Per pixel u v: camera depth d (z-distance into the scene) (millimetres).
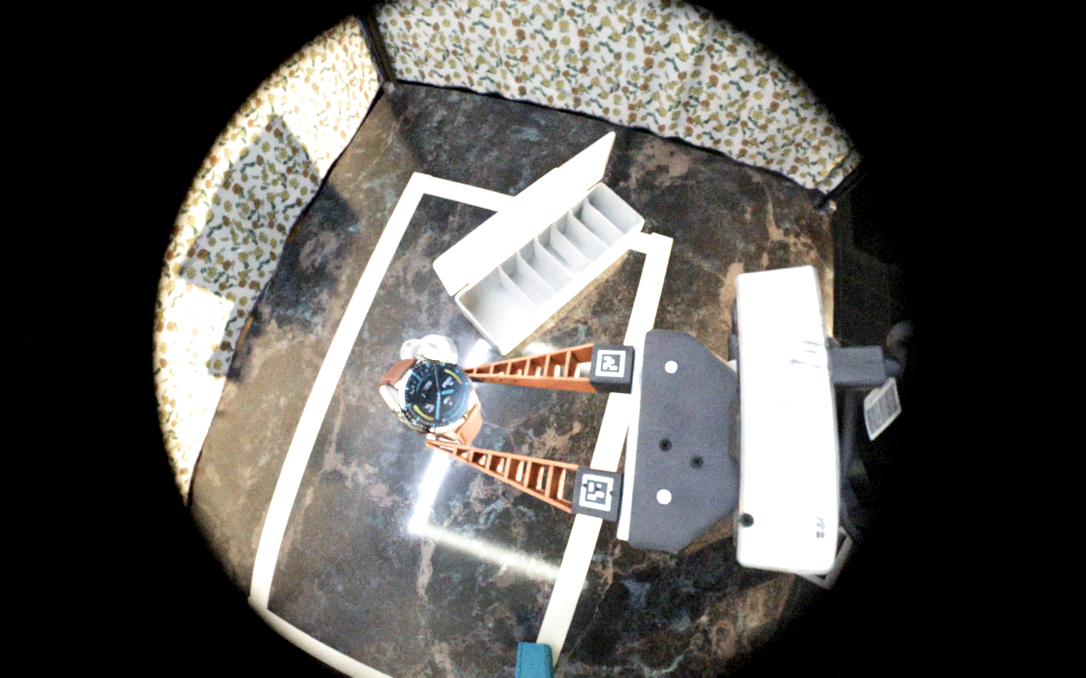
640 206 629
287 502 497
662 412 155
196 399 486
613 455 520
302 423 528
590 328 569
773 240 615
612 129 676
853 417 108
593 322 572
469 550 485
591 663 444
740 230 619
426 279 590
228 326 533
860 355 86
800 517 75
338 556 479
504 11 508
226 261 488
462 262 453
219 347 520
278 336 564
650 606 465
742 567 477
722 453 138
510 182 640
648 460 149
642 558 483
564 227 600
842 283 1377
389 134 673
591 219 588
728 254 606
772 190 645
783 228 623
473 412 213
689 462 142
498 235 466
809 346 89
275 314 574
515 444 523
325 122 590
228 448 515
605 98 637
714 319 575
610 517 150
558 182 466
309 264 598
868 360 85
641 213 625
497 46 589
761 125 565
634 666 442
